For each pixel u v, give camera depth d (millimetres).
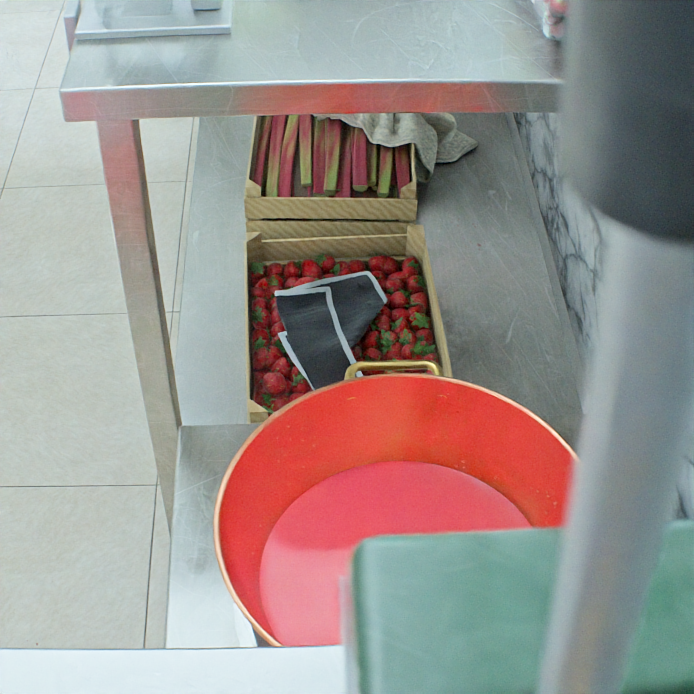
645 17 97
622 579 170
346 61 1098
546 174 2086
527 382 1745
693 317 129
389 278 1825
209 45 1118
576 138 114
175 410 1424
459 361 1775
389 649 272
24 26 2932
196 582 1202
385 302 1764
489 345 1802
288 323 1723
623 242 126
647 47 99
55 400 1967
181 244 2275
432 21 1160
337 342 1668
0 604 1664
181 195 2391
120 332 2092
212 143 2188
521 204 2065
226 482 1100
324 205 1908
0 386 1988
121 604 1673
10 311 2128
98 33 1123
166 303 2150
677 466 152
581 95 110
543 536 297
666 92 101
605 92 106
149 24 1131
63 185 2417
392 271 1842
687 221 110
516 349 1796
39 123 2590
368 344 1712
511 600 282
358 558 293
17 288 2176
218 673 626
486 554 292
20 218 2333
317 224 1939
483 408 1203
